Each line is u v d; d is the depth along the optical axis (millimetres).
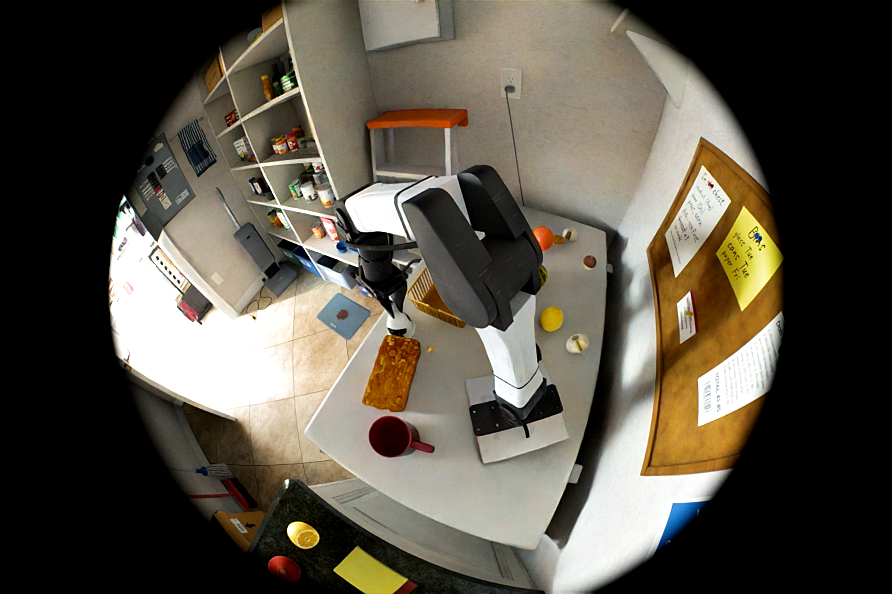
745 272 145
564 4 286
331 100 667
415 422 468
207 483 657
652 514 141
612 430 399
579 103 562
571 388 485
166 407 868
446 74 666
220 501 613
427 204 160
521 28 424
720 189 199
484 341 277
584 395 470
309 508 289
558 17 338
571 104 579
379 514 414
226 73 478
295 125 1075
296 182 1187
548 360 535
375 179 1006
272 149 1020
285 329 1606
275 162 917
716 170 204
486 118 765
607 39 326
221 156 1093
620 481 265
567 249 761
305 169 1312
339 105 712
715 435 121
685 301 294
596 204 824
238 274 1635
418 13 399
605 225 869
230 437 1033
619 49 333
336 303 1731
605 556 149
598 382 603
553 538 315
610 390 504
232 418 1093
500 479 379
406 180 1190
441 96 753
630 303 570
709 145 206
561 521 344
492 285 184
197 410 1105
